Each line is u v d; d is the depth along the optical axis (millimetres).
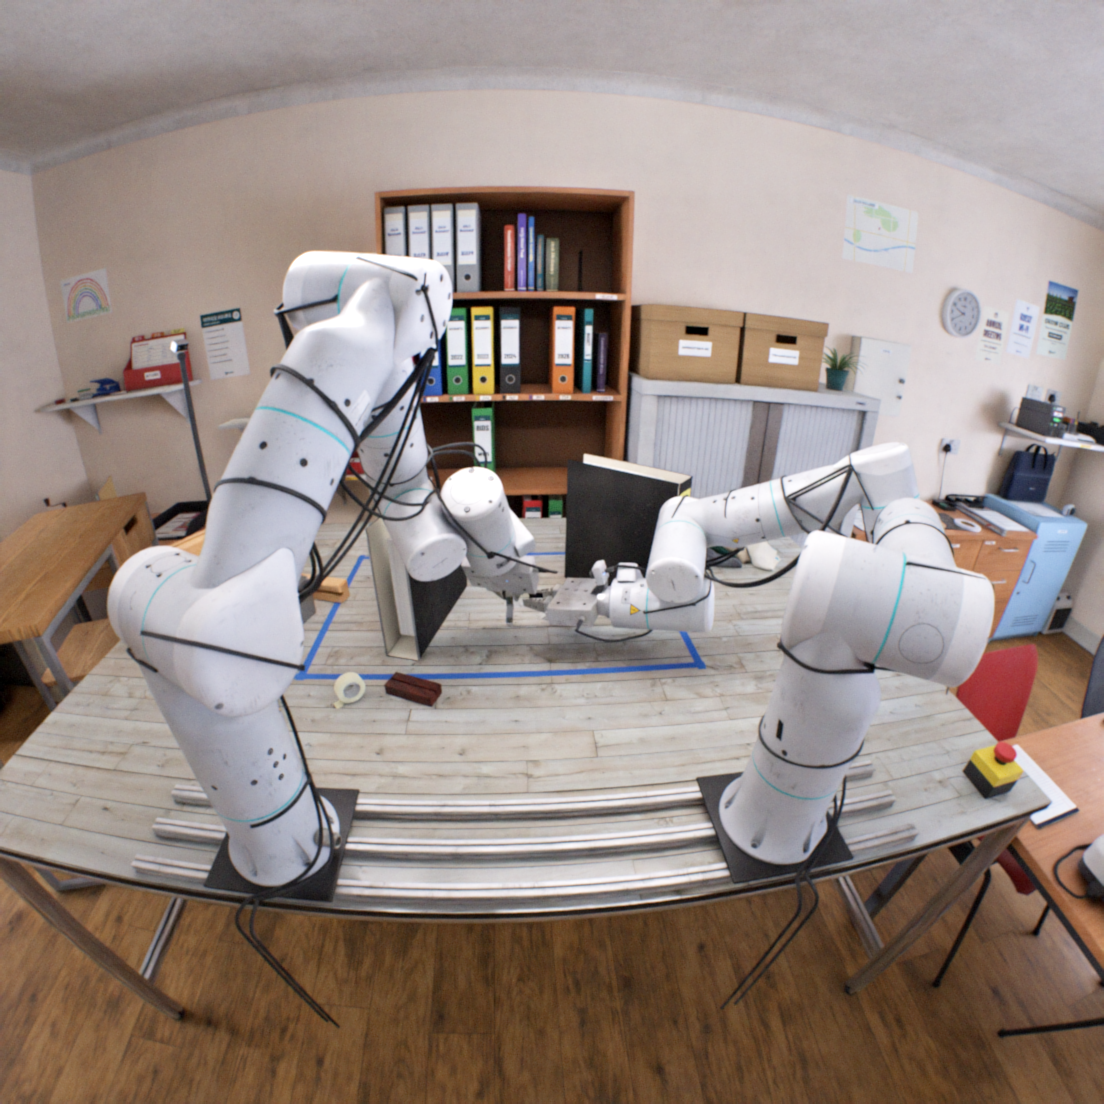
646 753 803
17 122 1085
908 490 700
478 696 929
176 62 1092
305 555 445
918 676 431
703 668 1002
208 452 2153
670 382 1686
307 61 1287
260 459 400
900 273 1929
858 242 1869
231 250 1760
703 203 1803
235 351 1958
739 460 1849
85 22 752
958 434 2308
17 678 1967
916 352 2105
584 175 1742
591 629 1130
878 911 1138
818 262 1916
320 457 428
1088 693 1188
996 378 2164
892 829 608
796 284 1963
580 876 606
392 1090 859
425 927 1264
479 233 1674
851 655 460
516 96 1579
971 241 1839
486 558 851
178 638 349
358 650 1045
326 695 913
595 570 961
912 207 1782
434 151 1664
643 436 1770
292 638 426
